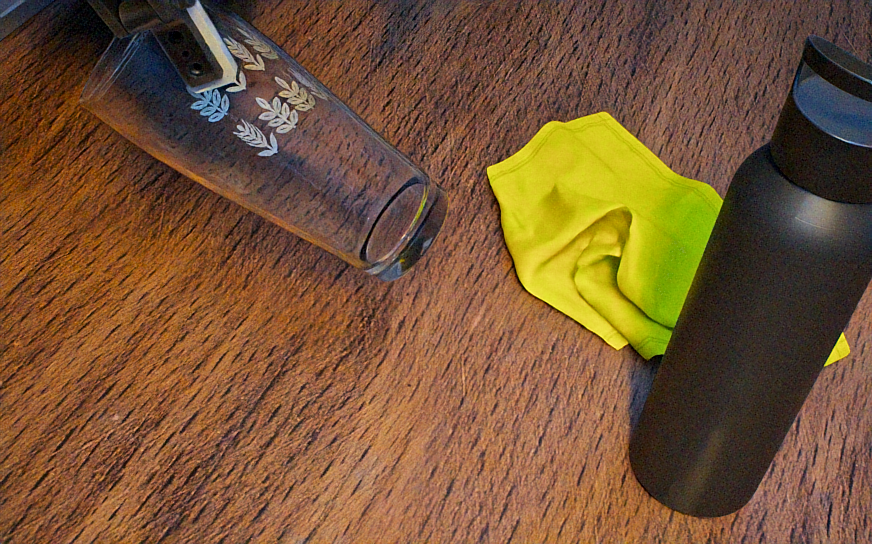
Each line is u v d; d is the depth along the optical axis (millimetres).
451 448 577
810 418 617
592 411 603
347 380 600
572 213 650
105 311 614
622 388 617
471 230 691
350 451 568
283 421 577
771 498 577
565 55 833
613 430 596
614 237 667
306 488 551
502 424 591
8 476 537
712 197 717
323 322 626
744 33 881
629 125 782
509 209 694
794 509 574
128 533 523
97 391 577
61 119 720
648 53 847
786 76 846
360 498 550
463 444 579
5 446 548
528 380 613
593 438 591
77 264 636
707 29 879
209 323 616
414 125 756
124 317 613
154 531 525
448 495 557
